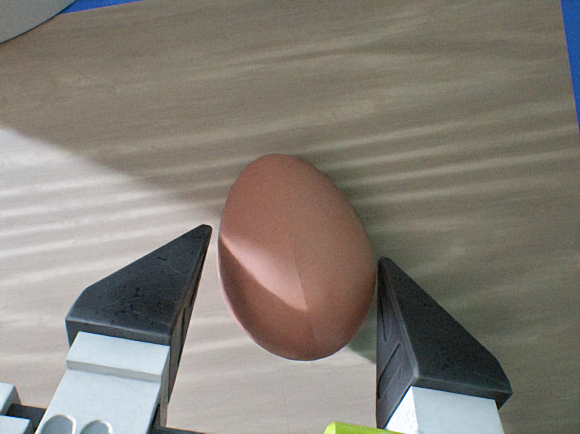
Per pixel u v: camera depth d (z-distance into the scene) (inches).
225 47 8.50
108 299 4.88
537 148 8.29
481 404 4.86
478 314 8.27
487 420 4.73
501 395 4.88
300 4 8.47
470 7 8.37
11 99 8.60
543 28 8.33
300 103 8.44
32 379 8.50
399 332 5.50
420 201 8.34
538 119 8.30
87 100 8.56
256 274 6.17
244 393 8.38
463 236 8.31
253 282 6.18
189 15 8.53
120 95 8.54
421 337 5.34
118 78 8.55
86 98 8.56
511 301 8.26
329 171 8.40
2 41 8.49
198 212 8.46
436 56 8.38
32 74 8.60
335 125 8.41
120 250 8.49
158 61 8.53
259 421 8.36
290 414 8.34
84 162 8.54
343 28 8.44
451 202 8.32
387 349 5.81
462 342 5.41
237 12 8.50
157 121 8.51
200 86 8.50
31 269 8.53
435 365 4.94
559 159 8.28
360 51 8.42
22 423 4.48
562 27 8.32
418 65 8.38
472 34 8.36
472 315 8.28
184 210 8.47
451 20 8.38
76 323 4.59
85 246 8.51
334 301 6.16
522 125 8.31
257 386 8.37
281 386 8.36
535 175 8.29
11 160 8.58
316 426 8.33
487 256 8.29
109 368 4.46
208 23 8.51
